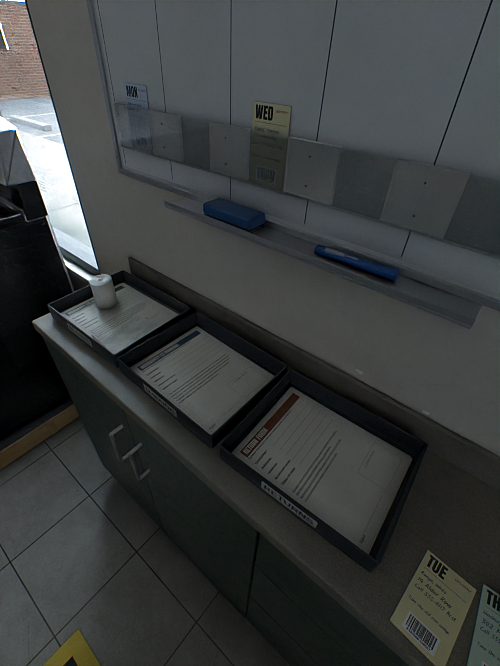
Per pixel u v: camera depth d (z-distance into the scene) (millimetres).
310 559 531
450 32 375
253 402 725
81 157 1014
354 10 420
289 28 477
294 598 663
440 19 375
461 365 569
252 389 776
